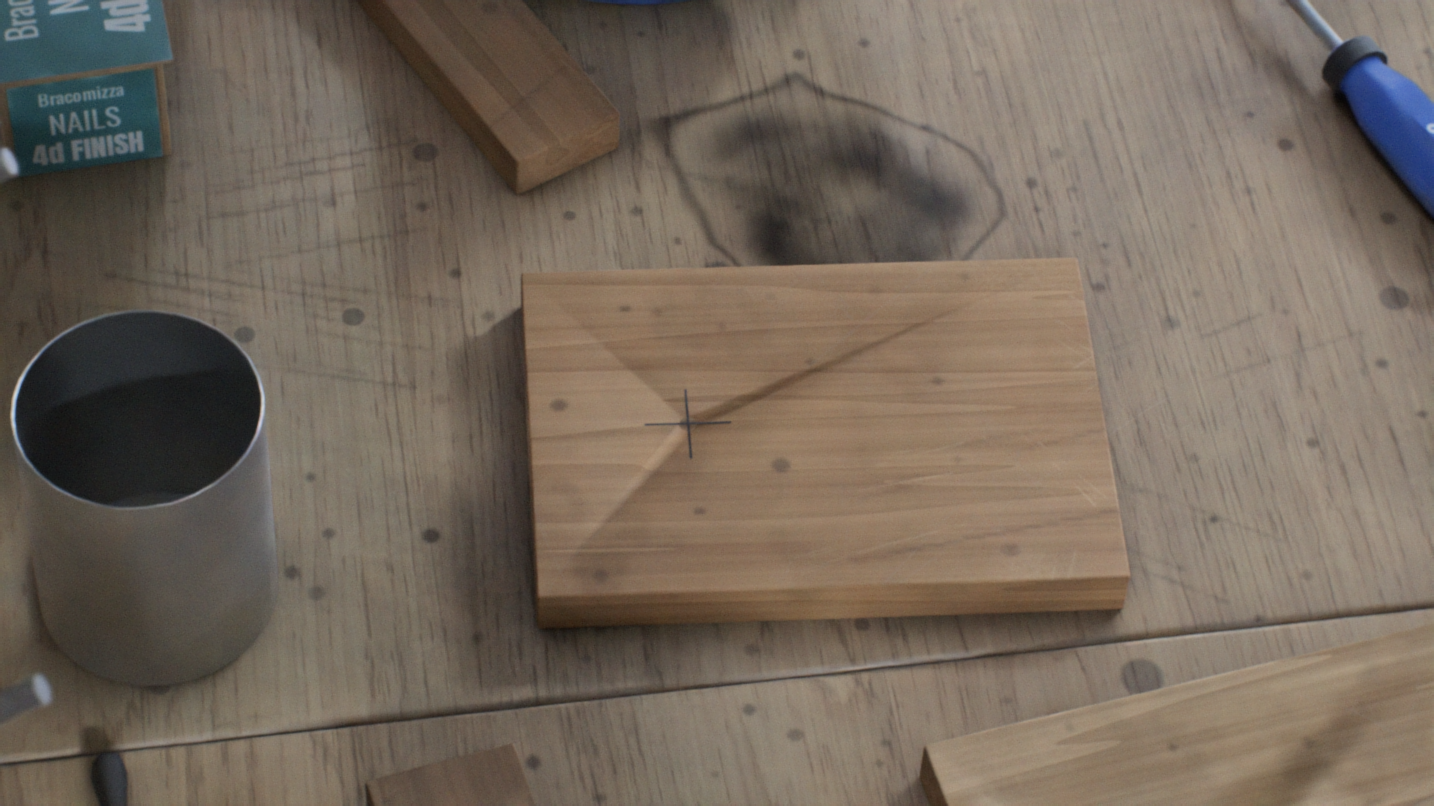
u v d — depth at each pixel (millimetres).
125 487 1319
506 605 1307
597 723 1279
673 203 1421
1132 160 1443
